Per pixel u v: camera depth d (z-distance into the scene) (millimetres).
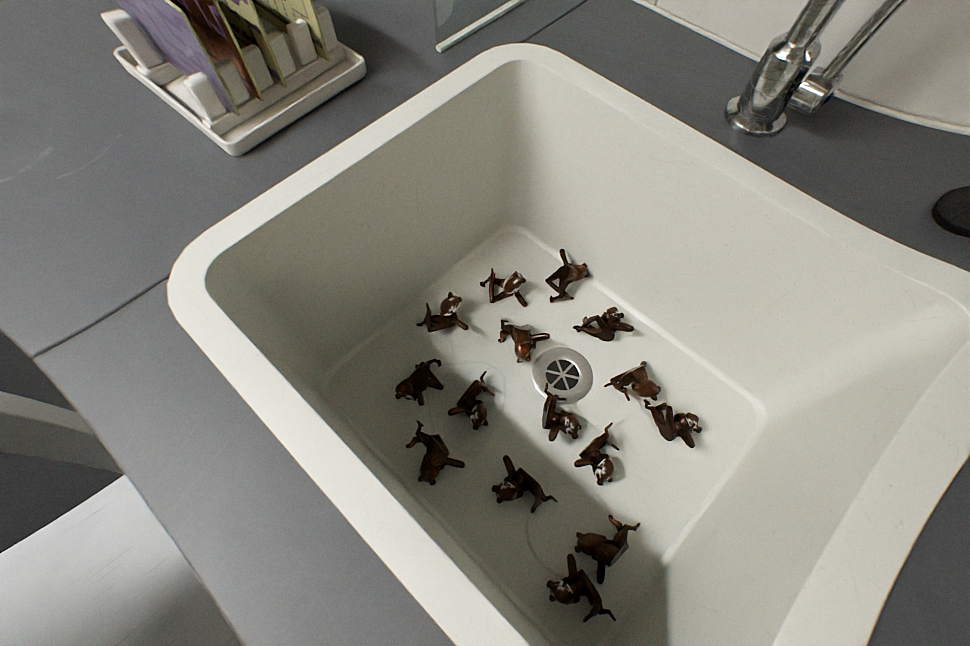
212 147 423
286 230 402
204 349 331
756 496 413
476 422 526
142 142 424
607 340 583
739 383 557
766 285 449
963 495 296
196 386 322
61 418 726
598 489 509
